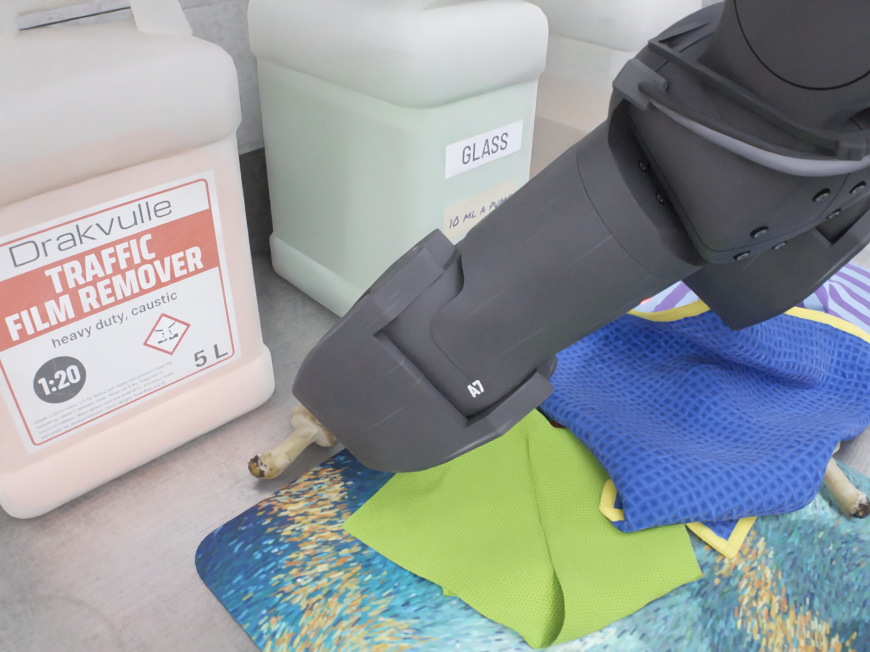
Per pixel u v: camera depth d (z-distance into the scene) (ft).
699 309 1.410
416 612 1.132
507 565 1.180
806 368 1.519
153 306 1.249
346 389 1.077
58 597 1.125
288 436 1.475
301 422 1.409
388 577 1.188
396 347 1.012
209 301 1.330
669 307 1.893
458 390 1.000
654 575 1.121
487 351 0.942
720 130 0.621
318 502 1.321
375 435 1.109
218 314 1.358
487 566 1.179
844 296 1.959
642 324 1.666
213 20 1.728
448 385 1.004
